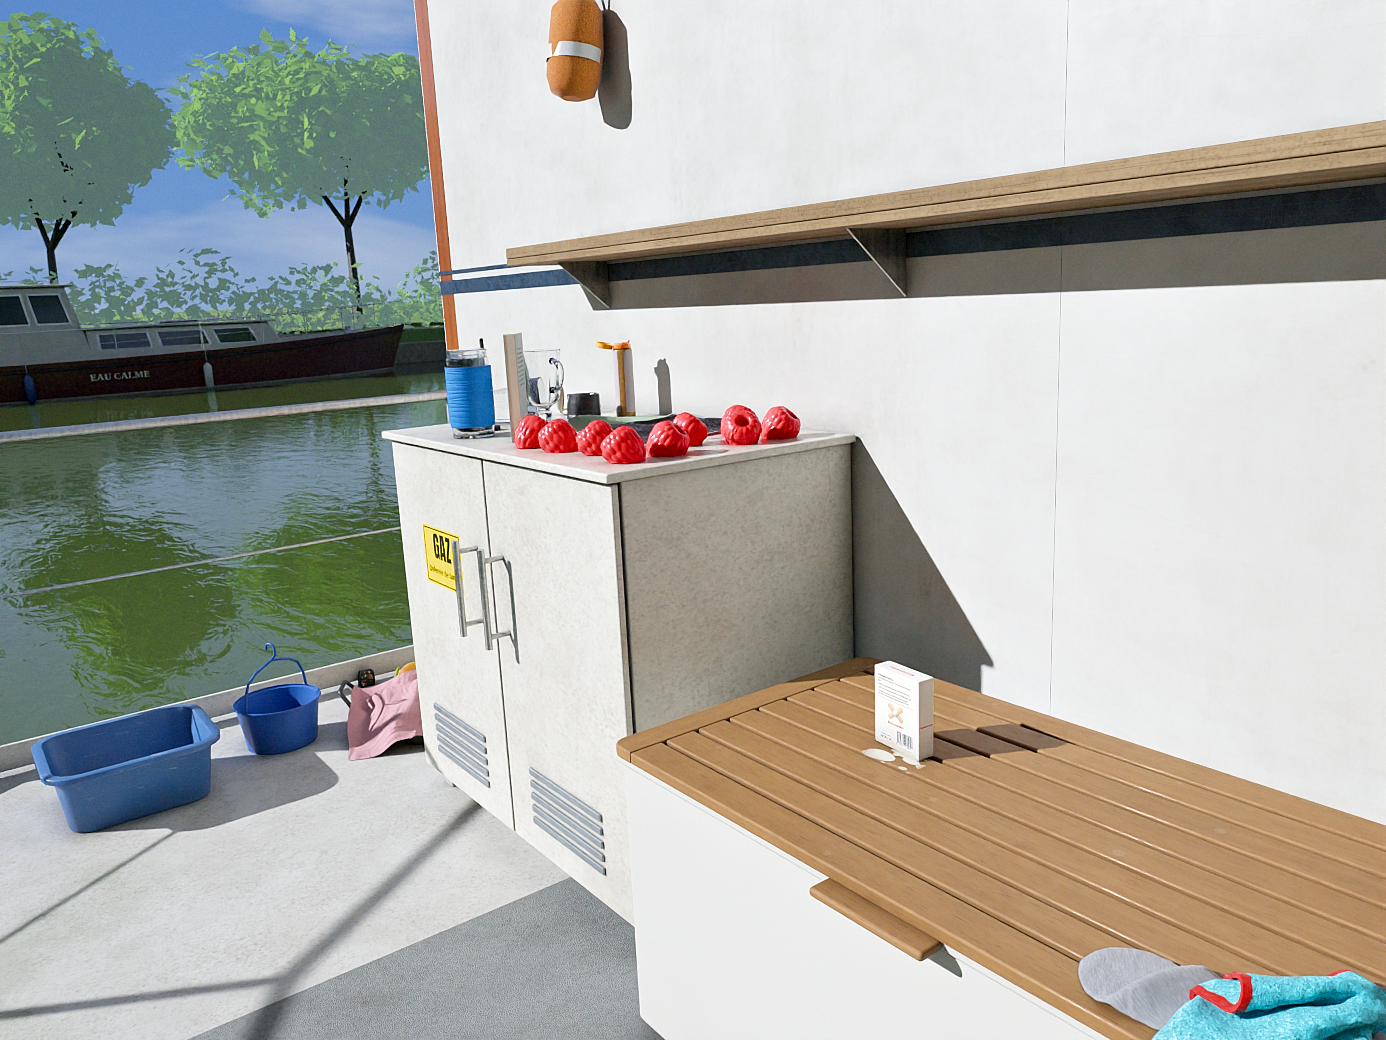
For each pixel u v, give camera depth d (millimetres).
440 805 2050
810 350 1691
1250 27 1089
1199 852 990
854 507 1669
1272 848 991
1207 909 900
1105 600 1334
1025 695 1459
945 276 1453
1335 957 835
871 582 1665
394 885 1770
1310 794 1167
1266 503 1154
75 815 1987
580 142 2128
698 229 1631
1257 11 1081
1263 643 1182
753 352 1804
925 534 1558
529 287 2391
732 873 1150
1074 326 1307
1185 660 1260
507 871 1797
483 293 2582
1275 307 1114
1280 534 1148
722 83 1756
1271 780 1200
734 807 1120
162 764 2052
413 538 1976
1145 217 1210
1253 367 1142
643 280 2030
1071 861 985
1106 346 1276
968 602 1514
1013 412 1399
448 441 1779
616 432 1431
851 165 1557
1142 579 1288
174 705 2295
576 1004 1446
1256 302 1128
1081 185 1109
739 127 1740
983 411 1438
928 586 1570
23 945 1647
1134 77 1195
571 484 1461
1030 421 1380
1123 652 1326
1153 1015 768
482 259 2557
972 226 1403
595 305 2182
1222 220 1142
